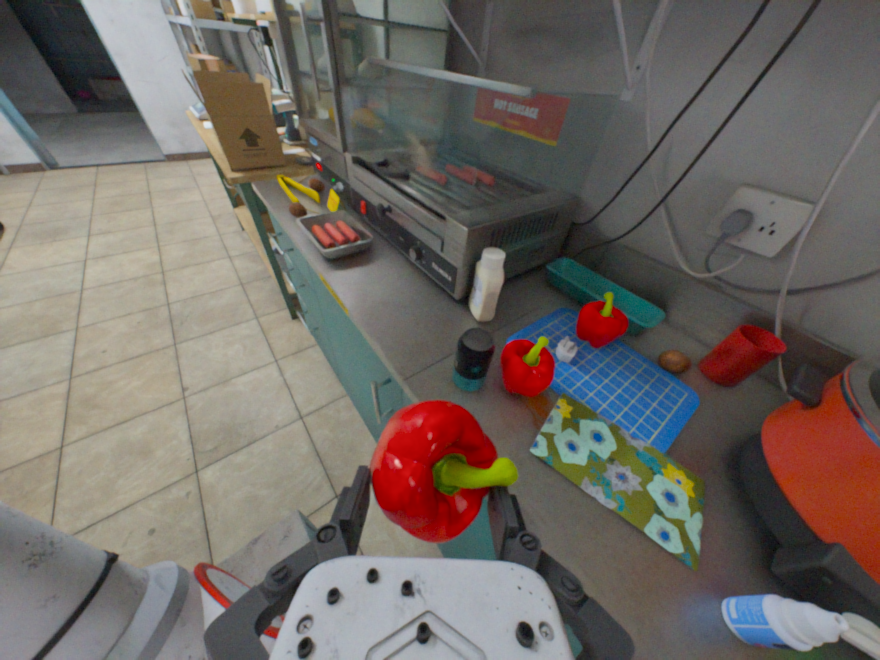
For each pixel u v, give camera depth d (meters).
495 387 0.487
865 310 0.449
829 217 0.443
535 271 0.764
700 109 0.507
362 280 0.669
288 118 1.469
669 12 0.493
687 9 0.476
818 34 0.393
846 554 0.279
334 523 0.144
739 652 0.286
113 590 0.204
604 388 0.502
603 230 0.715
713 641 0.290
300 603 0.101
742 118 0.474
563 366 0.530
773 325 0.517
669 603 0.308
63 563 0.190
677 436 0.451
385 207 0.687
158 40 2.893
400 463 0.165
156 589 0.223
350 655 0.088
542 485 0.382
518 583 0.111
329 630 0.094
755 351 0.474
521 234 0.620
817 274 0.473
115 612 0.199
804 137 0.434
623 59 0.510
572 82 0.647
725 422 0.478
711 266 0.577
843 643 0.297
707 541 0.352
